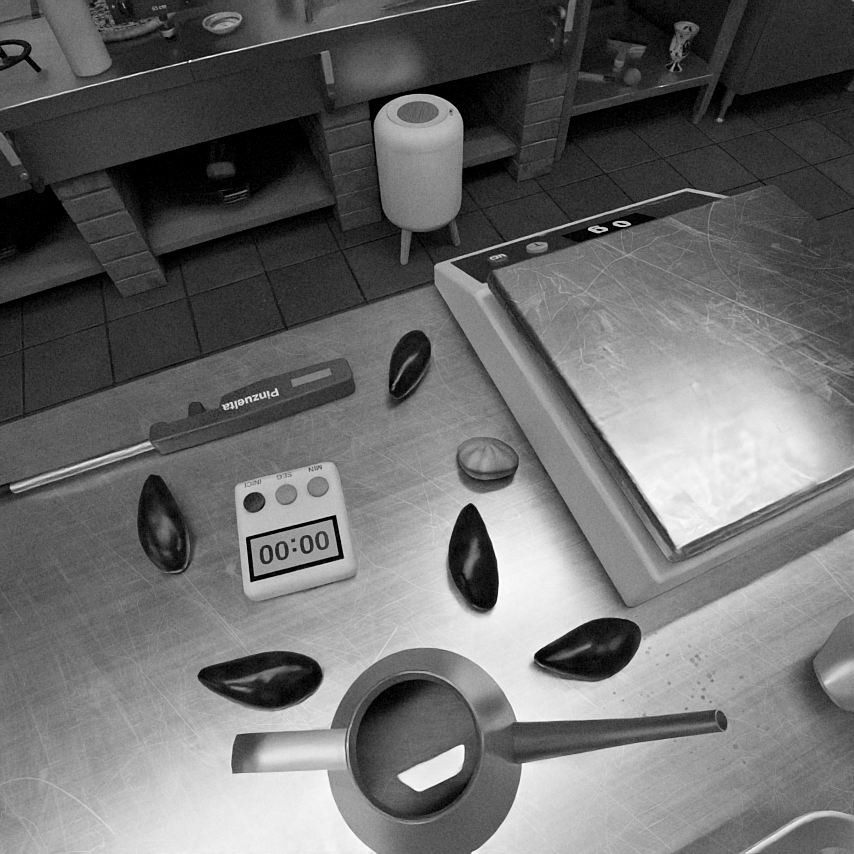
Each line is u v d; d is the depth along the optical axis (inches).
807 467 11.44
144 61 49.48
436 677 7.96
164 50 50.49
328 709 12.43
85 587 13.97
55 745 12.08
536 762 11.80
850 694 11.68
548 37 61.33
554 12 59.04
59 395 59.95
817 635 13.00
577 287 14.25
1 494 14.87
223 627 13.42
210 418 15.70
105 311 66.52
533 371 14.04
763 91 90.10
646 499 11.18
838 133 83.58
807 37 74.10
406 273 68.53
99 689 12.70
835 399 12.31
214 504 15.13
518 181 77.40
